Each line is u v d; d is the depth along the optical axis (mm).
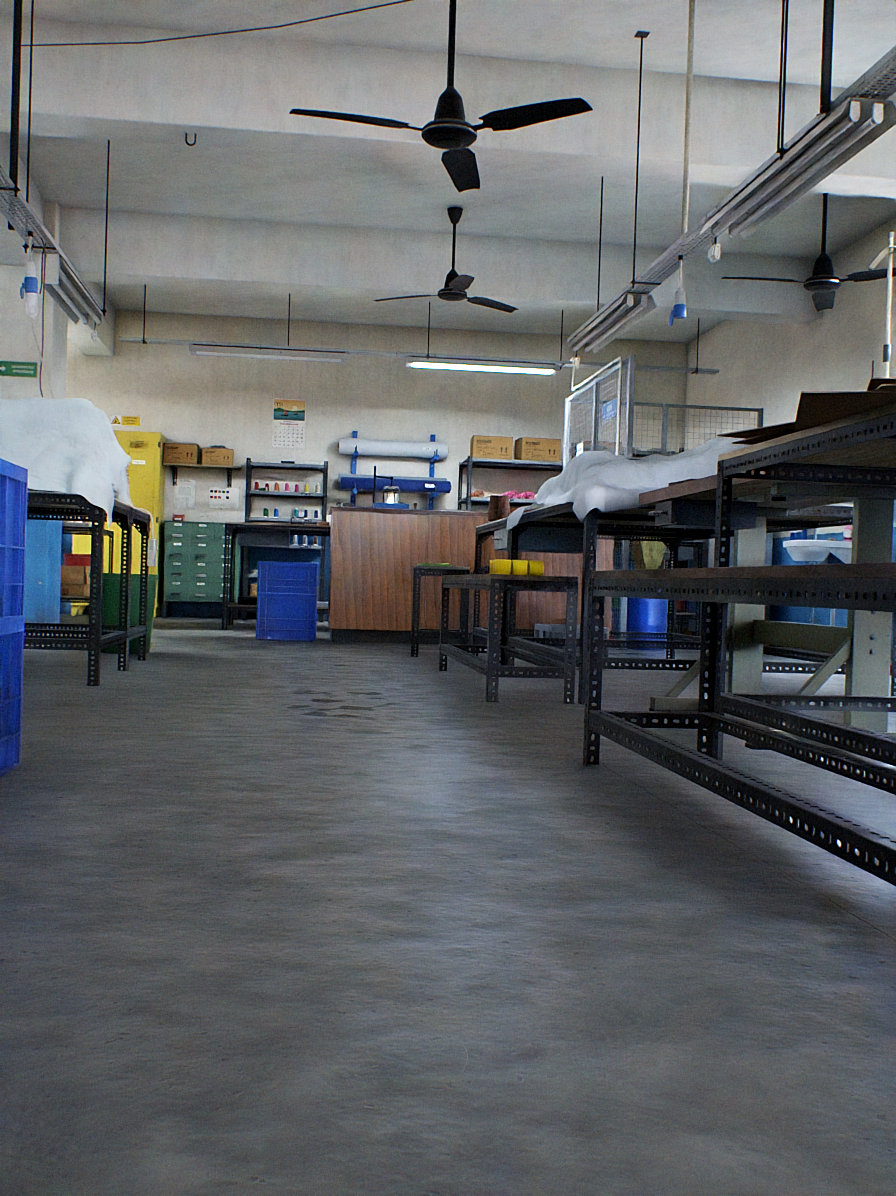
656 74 6218
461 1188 849
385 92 6053
